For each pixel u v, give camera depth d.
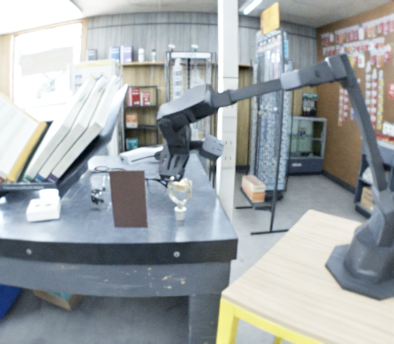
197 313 0.552
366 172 2.730
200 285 0.527
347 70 0.377
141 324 0.842
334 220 0.705
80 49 3.766
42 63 3.748
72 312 0.855
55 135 0.553
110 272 0.497
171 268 0.507
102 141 0.592
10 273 0.479
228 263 0.518
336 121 3.810
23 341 0.668
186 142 0.582
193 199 0.681
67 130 0.549
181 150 0.601
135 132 4.214
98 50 3.765
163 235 0.506
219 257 0.504
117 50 3.608
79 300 0.925
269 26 2.206
